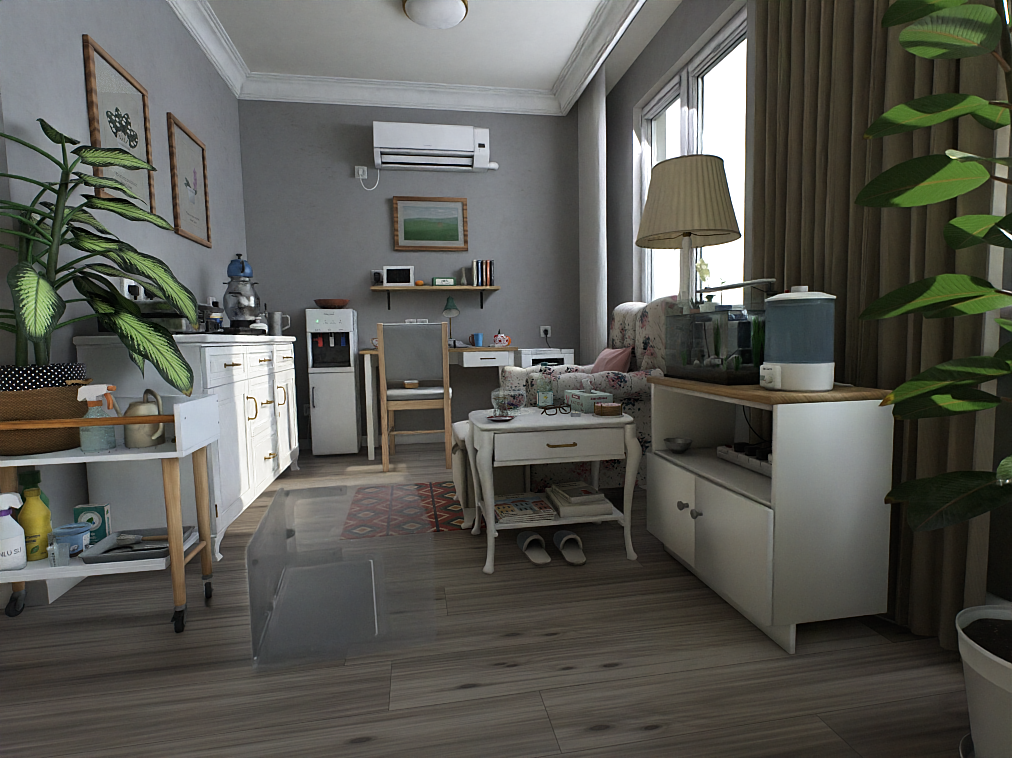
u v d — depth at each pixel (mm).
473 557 2004
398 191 4093
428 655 1387
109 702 1230
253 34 3290
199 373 1960
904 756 1027
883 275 1443
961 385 913
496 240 4248
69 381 1502
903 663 1314
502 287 4284
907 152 1400
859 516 1362
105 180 1709
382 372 3305
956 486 922
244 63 3622
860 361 1531
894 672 1280
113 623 1580
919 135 1337
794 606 1349
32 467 1683
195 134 3061
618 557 1977
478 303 4260
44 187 1564
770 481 1537
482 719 1150
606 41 3254
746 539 1407
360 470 3387
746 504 1402
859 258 1539
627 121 3849
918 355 1368
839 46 1572
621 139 3967
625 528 1959
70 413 1520
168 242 2672
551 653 1385
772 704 1179
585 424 1867
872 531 1372
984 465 1220
